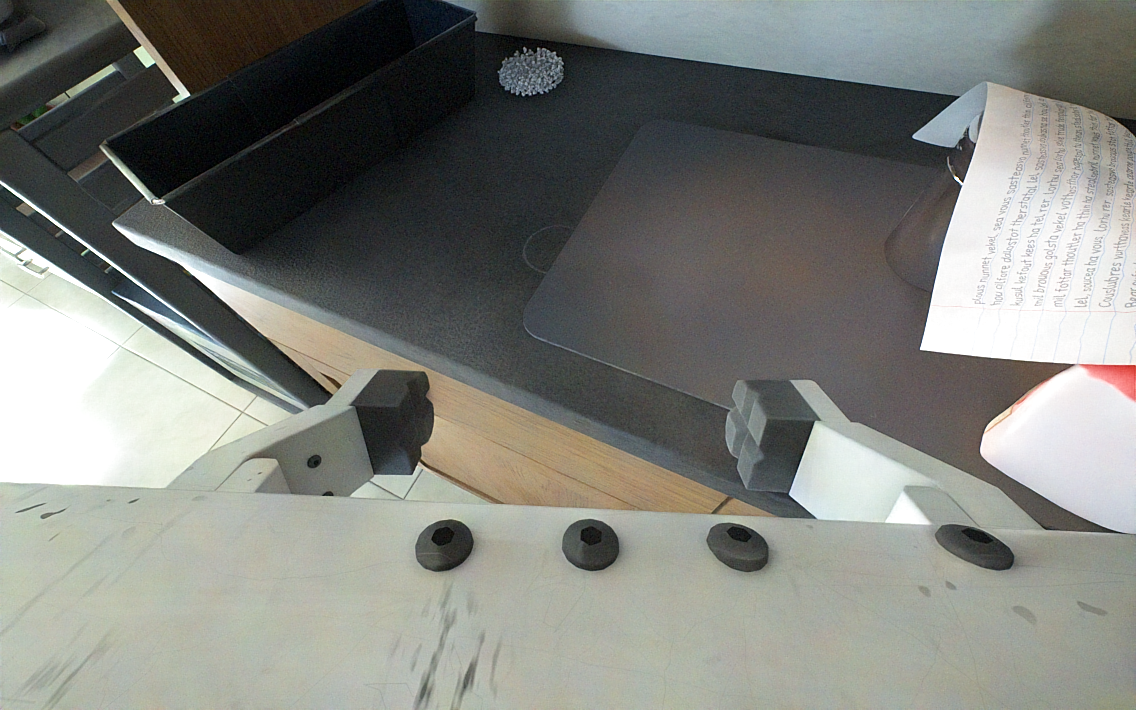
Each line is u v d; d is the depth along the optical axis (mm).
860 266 302
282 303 368
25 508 51
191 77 413
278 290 350
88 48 439
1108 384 190
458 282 335
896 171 344
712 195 351
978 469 230
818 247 314
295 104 422
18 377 1458
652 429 262
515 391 286
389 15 442
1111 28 320
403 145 427
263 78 397
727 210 341
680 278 312
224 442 1259
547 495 647
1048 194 208
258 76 394
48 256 843
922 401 251
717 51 442
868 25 377
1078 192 204
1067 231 204
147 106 497
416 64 383
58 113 795
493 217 368
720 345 282
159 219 411
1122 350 185
